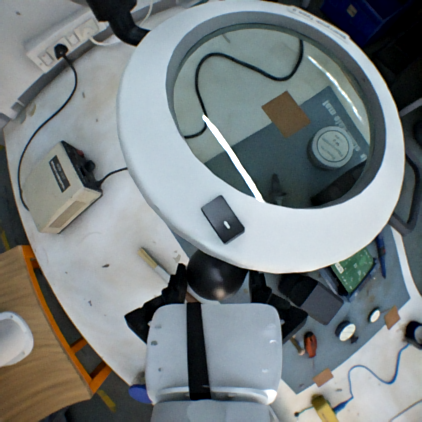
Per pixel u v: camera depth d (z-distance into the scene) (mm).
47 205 395
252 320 182
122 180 490
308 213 115
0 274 430
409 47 1390
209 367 138
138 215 484
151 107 123
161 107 122
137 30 136
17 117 516
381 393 427
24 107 516
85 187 405
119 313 466
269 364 138
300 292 350
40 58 388
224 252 120
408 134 1313
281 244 117
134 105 125
